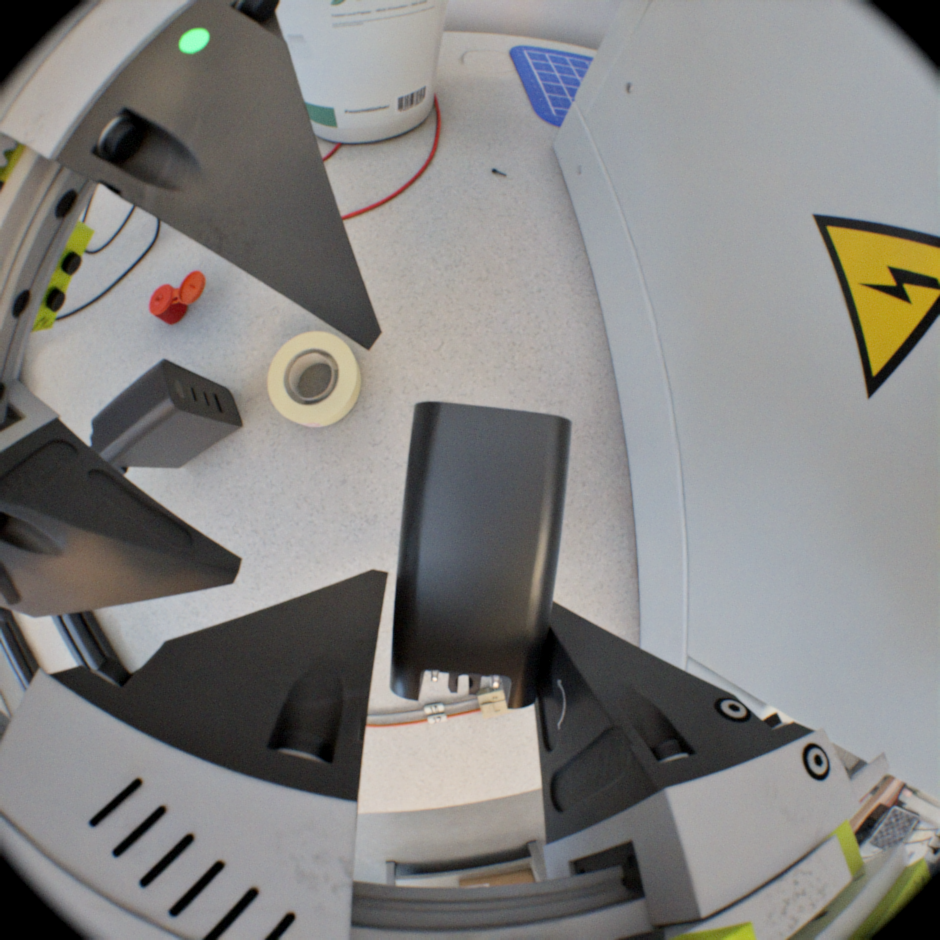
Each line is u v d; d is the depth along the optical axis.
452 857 1.098
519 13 0.232
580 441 0.254
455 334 0.243
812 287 0.092
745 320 0.131
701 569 0.186
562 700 0.066
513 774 0.245
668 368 0.195
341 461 0.232
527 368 0.249
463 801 0.239
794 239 0.092
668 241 0.166
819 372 0.099
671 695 0.057
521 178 0.252
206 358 0.218
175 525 0.068
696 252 0.148
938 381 0.050
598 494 0.255
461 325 0.243
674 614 0.213
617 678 0.062
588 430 0.255
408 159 0.239
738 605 0.155
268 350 0.225
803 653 0.110
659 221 0.167
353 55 0.136
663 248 0.172
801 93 0.053
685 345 0.176
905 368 0.062
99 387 0.202
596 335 0.257
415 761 0.235
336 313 0.058
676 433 0.200
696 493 0.186
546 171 0.255
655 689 0.059
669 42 0.091
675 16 0.075
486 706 0.231
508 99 0.252
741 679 0.148
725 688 0.159
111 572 0.051
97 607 0.051
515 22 0.248
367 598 0.075
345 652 0.055
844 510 0.094
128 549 0.052
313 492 0.229
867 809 0.447
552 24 0.249
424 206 0.241
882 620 0.073
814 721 0.095
